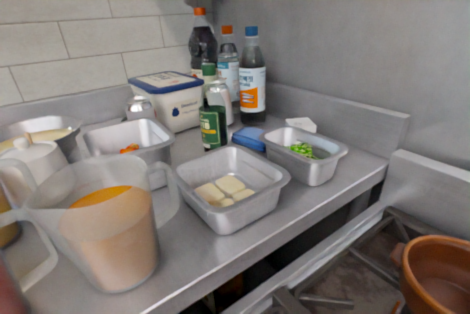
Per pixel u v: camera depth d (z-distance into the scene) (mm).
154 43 918
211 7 986
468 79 456
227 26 777
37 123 695
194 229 428
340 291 470
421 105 527
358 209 642
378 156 602
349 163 581
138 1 844
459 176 468
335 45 636
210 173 526
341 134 667
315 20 658
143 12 863
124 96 901
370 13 549
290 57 760
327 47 654
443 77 484
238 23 896
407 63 524
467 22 434
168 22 919
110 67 868
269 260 1258
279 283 441
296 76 764
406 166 535
